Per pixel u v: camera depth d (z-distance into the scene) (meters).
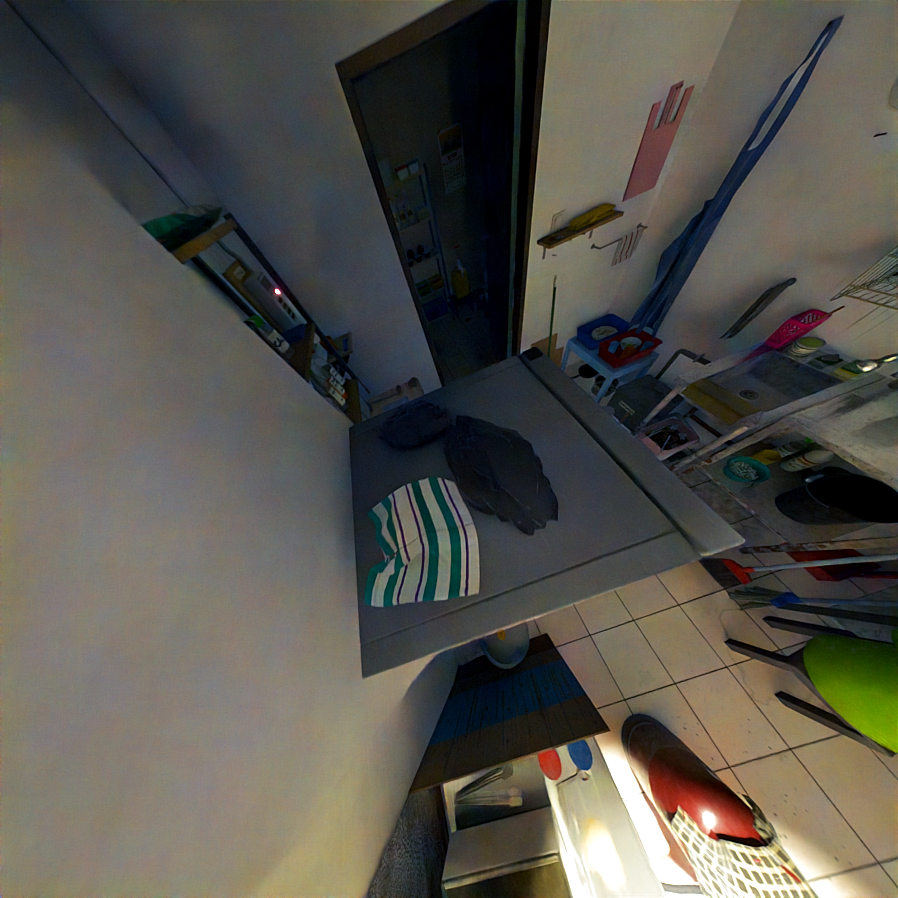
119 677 0.163
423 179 2.490
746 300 1.187
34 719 0.132
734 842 0.665
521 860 0.555
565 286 1.659
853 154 0.806
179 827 0.163
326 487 0.490
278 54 0.708
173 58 0.667
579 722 0.642
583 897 0.586
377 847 0.493
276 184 0.906
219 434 0.307
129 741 0.157
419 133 2.233
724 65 0.977
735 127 1.012
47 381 0.184
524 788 0.697
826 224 0.903
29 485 0.159
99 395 0.210
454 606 0.316
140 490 0.212
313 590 0.354
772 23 0.848
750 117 0.968
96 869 0.132
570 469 0.372
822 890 0.813
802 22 0.800
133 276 0.280
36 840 0.121
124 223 0.294
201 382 0.311
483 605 0.307
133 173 0.567
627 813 0.632
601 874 0.596
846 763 0.919
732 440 1.490
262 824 0.203
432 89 2.058
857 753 0.924
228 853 0.179
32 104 0.418
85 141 0.485
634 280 1.676
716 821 0.694
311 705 0.283
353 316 1.388
